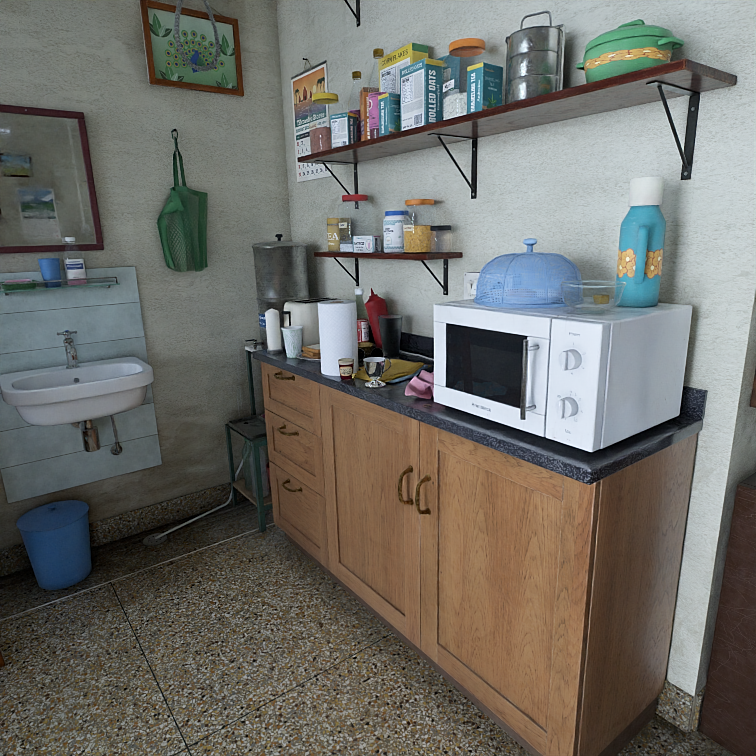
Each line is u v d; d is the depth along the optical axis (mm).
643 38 1096
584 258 1472
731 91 1138
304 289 2476
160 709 1581
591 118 1389
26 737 1502
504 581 1322
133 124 2215
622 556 1187
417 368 1754
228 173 2479
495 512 1306
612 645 1242
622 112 1325
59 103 2055
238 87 2413
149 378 2088
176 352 2492
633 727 1439
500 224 1677
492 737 1467
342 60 2154
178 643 1837
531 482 1190
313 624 1911
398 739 1468
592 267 1458
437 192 1866
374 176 2121
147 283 2362
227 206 2505
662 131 1260
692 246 1251
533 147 1538
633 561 1224
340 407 1781
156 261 2366
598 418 1068
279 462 2249
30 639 1873
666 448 1215
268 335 2130
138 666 1742
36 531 2039
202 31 2291
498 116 1375
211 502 2726
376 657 1754
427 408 1424
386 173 2061
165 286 2409
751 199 1144
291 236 2721
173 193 2304
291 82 2467
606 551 1138
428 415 1383
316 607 1998
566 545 1143
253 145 2523
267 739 1478
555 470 1095
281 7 2434
